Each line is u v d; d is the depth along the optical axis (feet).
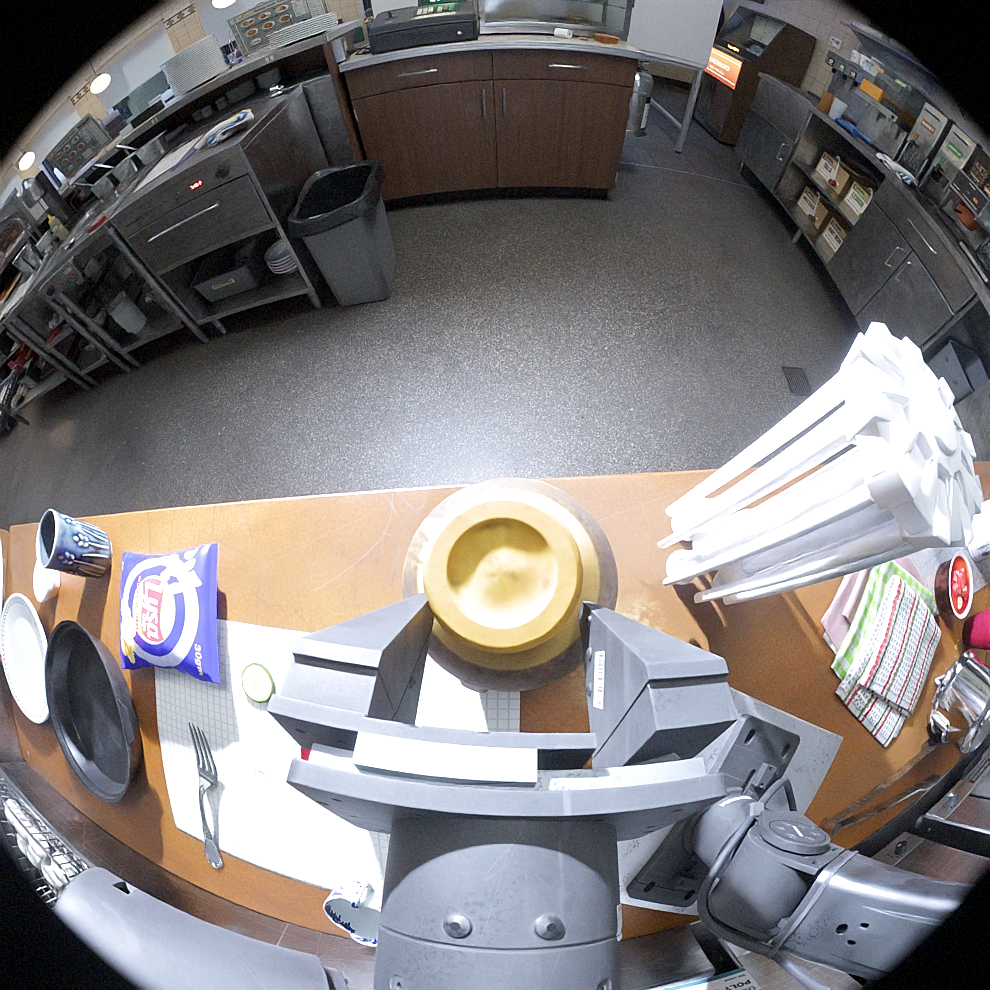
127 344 4.282
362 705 0.287
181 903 0.555
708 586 1.025
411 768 0.240
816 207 4.658
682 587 1.027
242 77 2.652
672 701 0.300
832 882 0.273
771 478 0.528
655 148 6.273
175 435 4.470
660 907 0.699
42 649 0.887
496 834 0.218
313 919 0.722
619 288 4.880
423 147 4.273
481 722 0.945
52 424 4.808
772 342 4.663
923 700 0.842
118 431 4.572
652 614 1.011
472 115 3.807
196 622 0.908
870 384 0.318
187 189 2.348
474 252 5.113
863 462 0.428
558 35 2.634
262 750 0.908
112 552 1.079
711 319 4.747
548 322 4.712
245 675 0.960
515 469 4.195
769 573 0.641
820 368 4.562
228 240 3.232
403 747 0.253
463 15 2.196
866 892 0.204
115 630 0.996
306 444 4.338
